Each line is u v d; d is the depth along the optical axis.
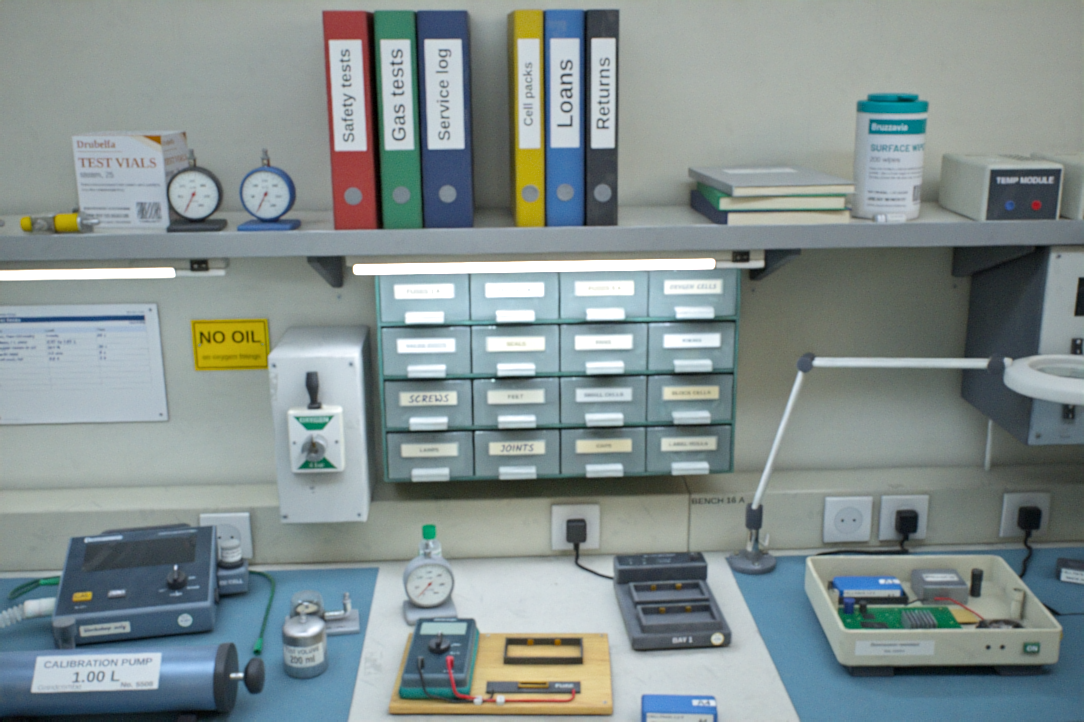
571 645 1.693
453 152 1.654
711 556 2.022
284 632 1.629
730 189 1.692
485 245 1.671
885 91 1.944
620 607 1.811
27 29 1.845
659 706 1.520
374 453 2.036
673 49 1.907
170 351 1.998
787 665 1.664
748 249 1.714
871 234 1.697
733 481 2.061
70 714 1.519
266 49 1.873
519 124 1.642
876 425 2.104
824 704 1.565
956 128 1.967
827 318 2.045
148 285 1.965
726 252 1.713
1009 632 1.600
